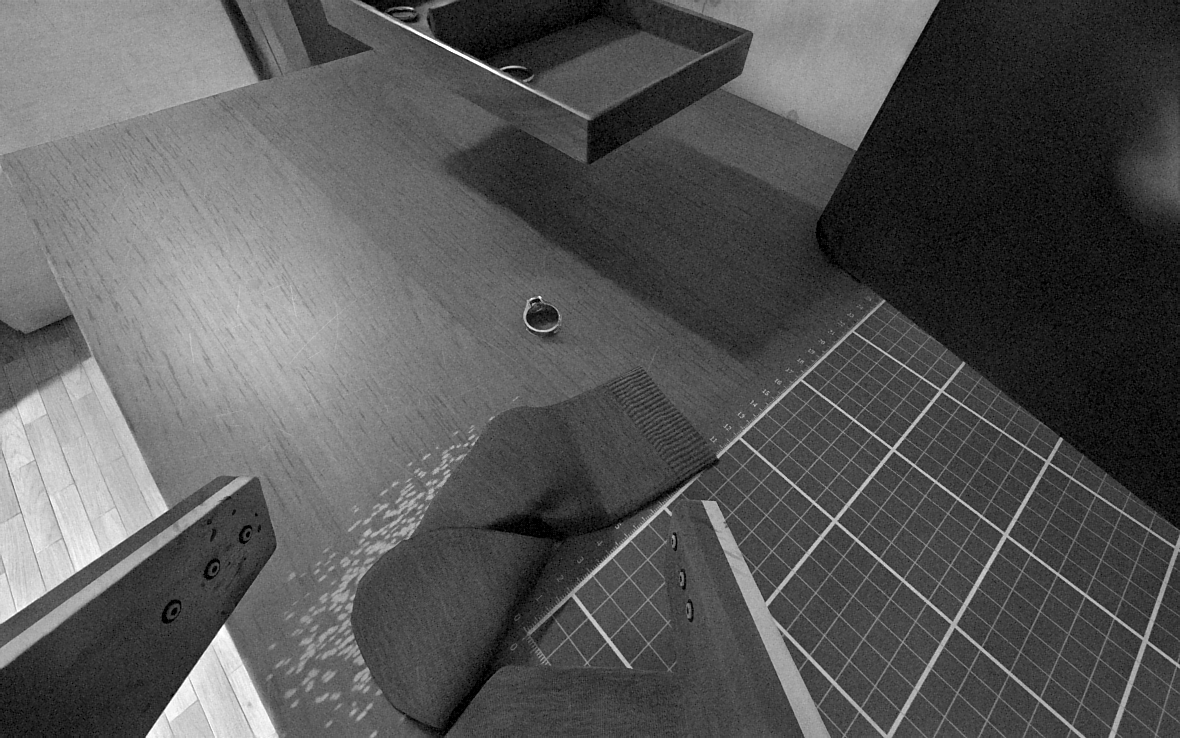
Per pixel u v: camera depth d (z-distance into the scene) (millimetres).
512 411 203
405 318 246
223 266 262
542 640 162
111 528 1029
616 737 137
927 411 224
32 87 1048
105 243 268
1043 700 159
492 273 269
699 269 279
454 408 217
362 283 260
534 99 213
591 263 277
